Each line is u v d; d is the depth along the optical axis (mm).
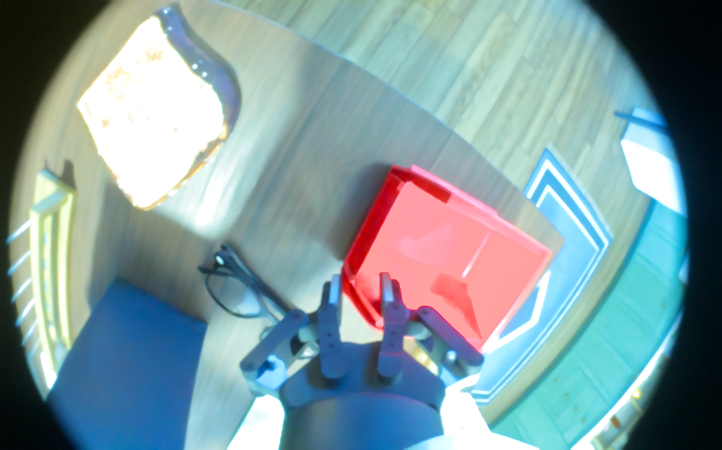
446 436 52
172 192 197
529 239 210
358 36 949
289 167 229
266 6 833
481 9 934
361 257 242
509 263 257
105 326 183
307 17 884
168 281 249
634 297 1611
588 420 1521
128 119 163
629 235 1765
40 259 154
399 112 225
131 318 211
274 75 196
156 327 225
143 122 167
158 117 170
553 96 1159
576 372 1869
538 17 955
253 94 200
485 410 2275
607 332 1749
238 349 295
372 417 100
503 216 284
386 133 231
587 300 1936
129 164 177
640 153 1192
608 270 1859
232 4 799
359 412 102
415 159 244
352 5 885
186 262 245
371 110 221
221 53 180
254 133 213
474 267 296
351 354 163
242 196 232
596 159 1369
